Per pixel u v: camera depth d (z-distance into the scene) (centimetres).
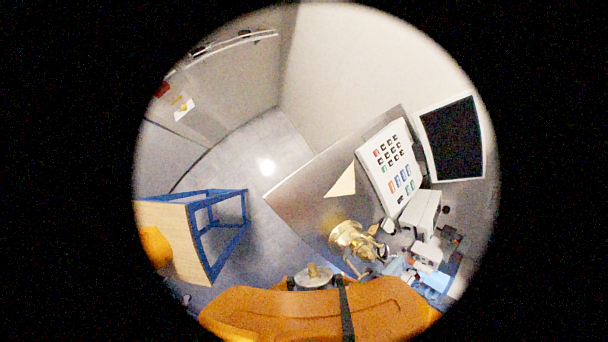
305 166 21.0
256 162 97.6
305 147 113.8
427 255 30.7
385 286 6.7
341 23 14.3
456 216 25.7
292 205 20.3
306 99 63.6
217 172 83.6
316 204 22.0
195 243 21.9
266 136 99.7
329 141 80.7
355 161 25.0
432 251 30.1
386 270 31.8
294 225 20.5
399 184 25.6
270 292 7.3
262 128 97.8
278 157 104.8
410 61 13.6
